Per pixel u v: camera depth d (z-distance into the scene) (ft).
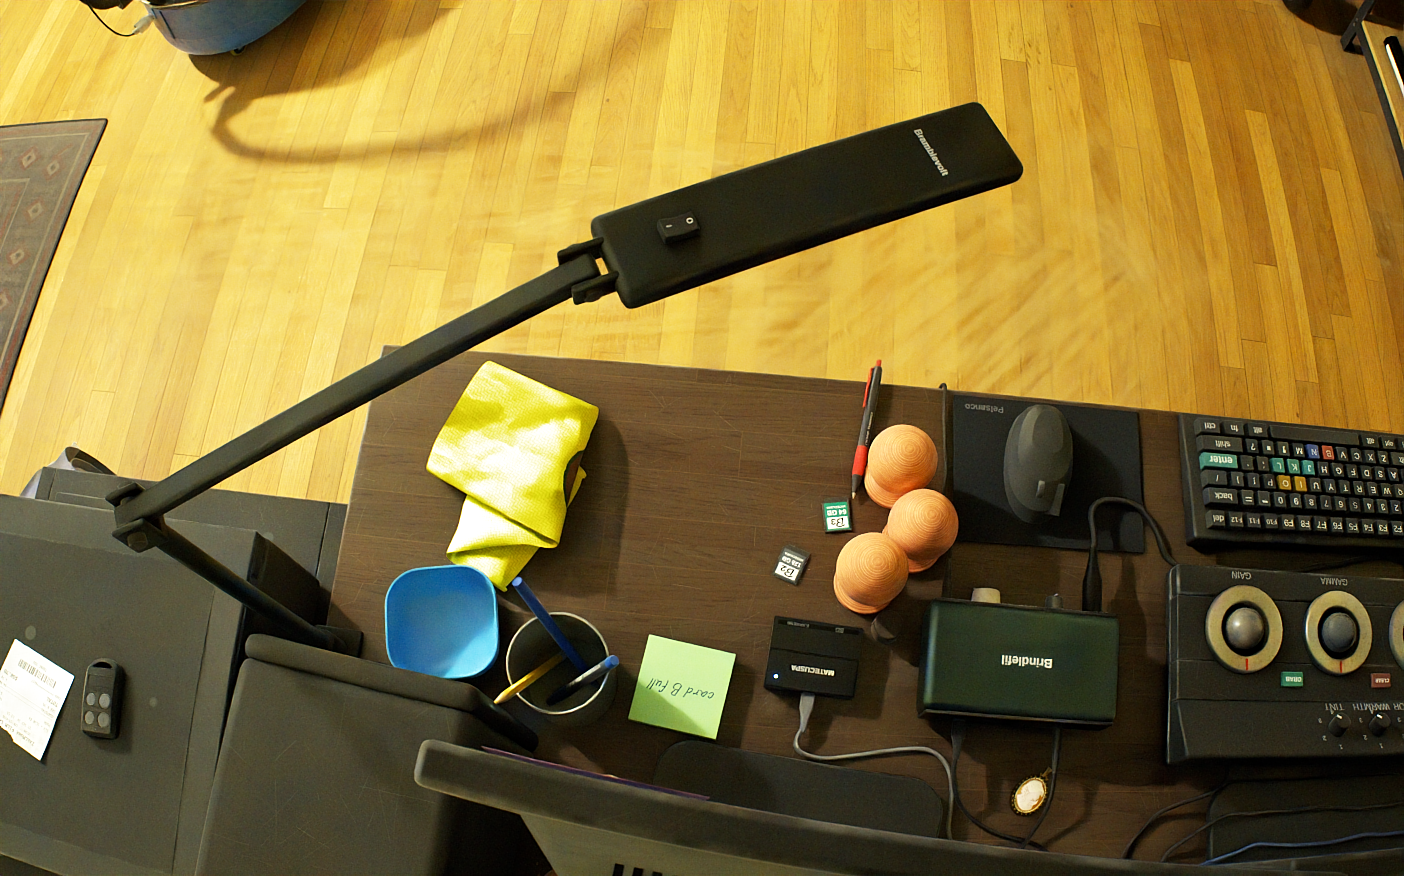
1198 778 2.929
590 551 3.220
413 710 2.177
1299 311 6.270
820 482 3.296
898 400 3.394
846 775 2.919
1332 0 7.403
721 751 2.948
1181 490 3.274
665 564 3.205
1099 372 6.103
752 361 6.134
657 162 6.648
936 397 3.397
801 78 6.903
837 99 6.836
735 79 6.900
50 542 2.830
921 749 2.980
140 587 2.783
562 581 3.186
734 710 3.043
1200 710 2.884
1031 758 2.973
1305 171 6.696
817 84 6.884
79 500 2.937
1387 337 6.206
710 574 3.192
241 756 2.129
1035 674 2.911
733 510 3.265
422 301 6.297
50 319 6.311
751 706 3.047
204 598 2.774
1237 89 6.958
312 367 6.145
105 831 2.519
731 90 6.864
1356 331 6.220
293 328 6.244
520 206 6.537
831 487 3.290
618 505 3.273
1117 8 7.221
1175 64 7.025
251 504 3.484
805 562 3.197
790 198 1.868
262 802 2.093
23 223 6.598
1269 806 2.834
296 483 5.880
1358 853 1.361
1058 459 3.178
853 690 3.009
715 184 1.875
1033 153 6.687
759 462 3.321
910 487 3.071
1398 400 6.034
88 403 6.079
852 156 1.908
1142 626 3.112
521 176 6.621
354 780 2.117
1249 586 3.008
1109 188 6.592
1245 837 2.803
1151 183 6.615
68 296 6.373
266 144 6.777
